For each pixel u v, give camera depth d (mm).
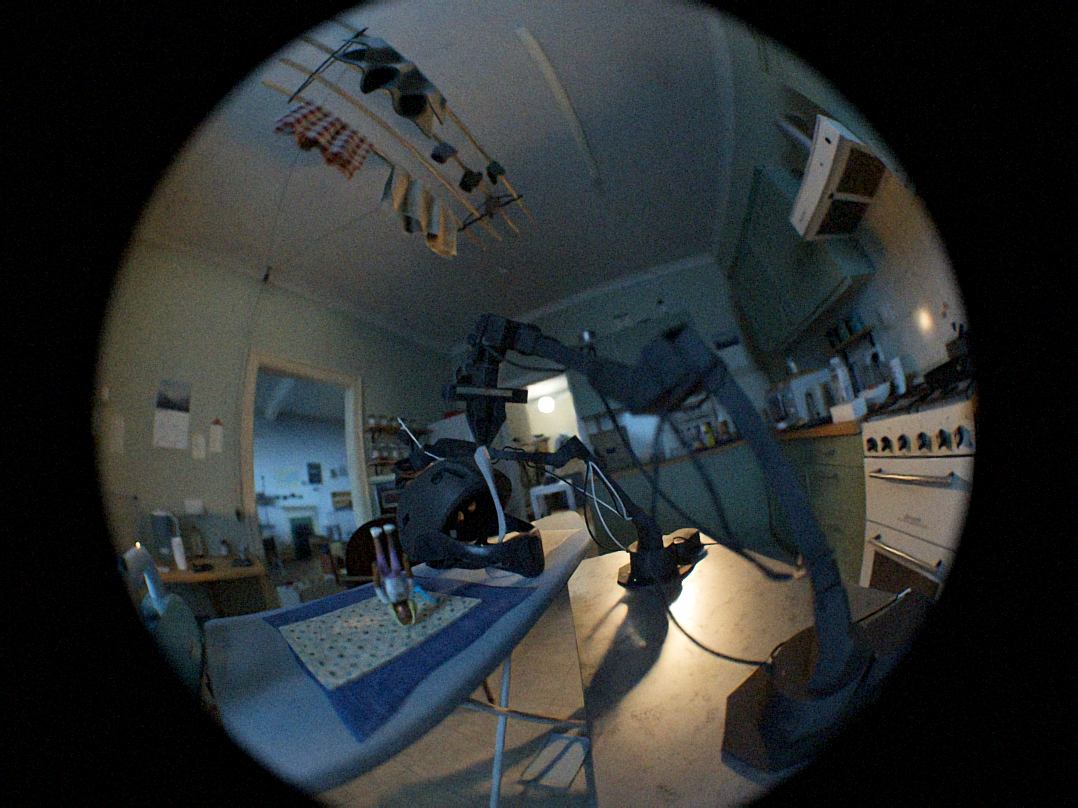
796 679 72
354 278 1844
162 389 472
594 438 2545
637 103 794
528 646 1236
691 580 490
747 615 280
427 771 281
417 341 3039
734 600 341
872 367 614
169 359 520
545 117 929
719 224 1801
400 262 1872
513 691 833
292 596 1363
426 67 454
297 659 128
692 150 1093
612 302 2795
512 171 1310
